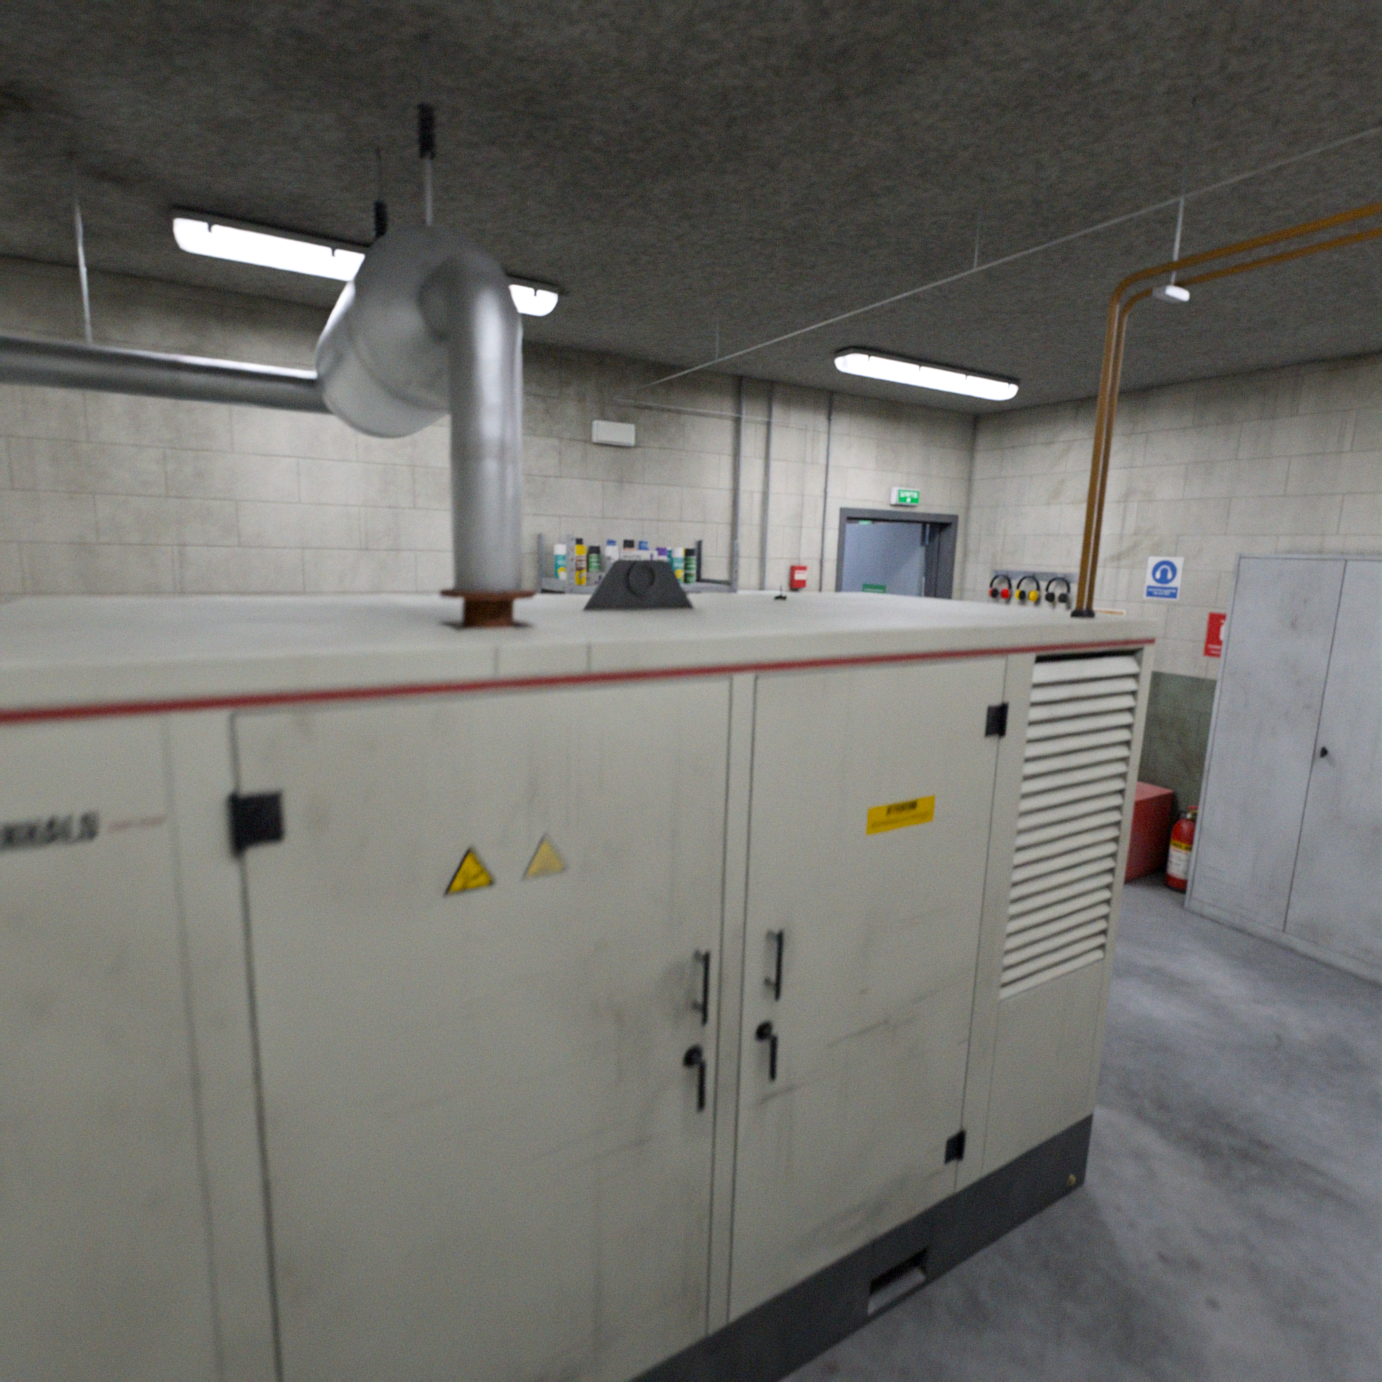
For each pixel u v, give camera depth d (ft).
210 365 7.446
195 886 3.259
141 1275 3.392
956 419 18.042
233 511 11.066
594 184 7.138
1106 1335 6.134
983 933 6.120
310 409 7.979
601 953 4.337
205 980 3.335
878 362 12.754
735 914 4.790
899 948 5.632
